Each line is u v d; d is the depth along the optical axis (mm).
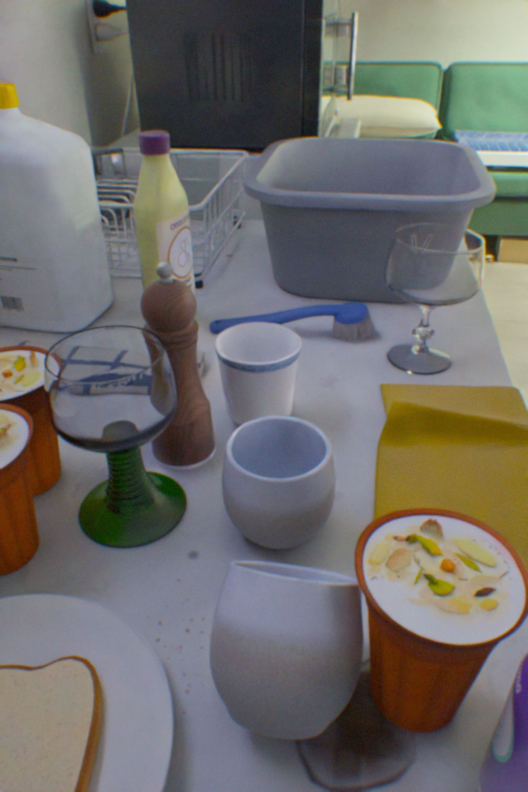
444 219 725
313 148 998
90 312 754
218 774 322
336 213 736
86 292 738
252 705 298
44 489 503
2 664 369
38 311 731
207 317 781
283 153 967
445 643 266
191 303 462
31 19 1000
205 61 1052
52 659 371
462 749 331
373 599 287
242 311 795
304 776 321
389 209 704
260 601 306
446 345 712
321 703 298
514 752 252
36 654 373
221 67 1053
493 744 278
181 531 469
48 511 488
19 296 726
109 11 1197
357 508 488
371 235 748
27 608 391
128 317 783
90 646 374
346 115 2692
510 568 304
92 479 520
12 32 951
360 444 557
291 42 1014
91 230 730
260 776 321
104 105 1294
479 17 3067
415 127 2652
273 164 898
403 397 616
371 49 3224
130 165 1160
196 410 508
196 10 1012
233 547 454
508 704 261
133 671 357
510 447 548
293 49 1020
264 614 302
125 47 1375
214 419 592
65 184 665
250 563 365
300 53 1021
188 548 454
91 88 1229
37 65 1029
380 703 344
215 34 1027
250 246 1001
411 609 285
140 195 658
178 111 1105
